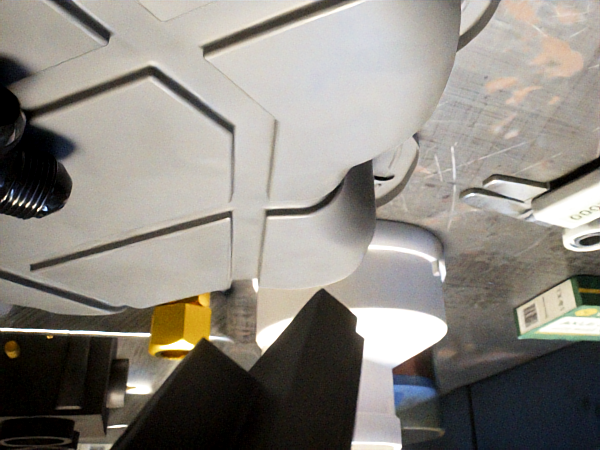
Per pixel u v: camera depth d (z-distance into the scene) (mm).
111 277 284
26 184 176
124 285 293
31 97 178
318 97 180
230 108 188
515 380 764
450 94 285
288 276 298
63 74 170
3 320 398
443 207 383
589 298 494
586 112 305
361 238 280
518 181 355
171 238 253
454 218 398
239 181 226
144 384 708
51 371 455
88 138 189
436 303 395
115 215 233
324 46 162
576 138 325
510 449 750
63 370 454
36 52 156
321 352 60
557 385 701
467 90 283
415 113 191
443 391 875
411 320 378
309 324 64
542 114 304
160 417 51
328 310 69
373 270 376
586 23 251
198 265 279
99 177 209
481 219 401
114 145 193
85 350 463
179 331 373
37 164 180
